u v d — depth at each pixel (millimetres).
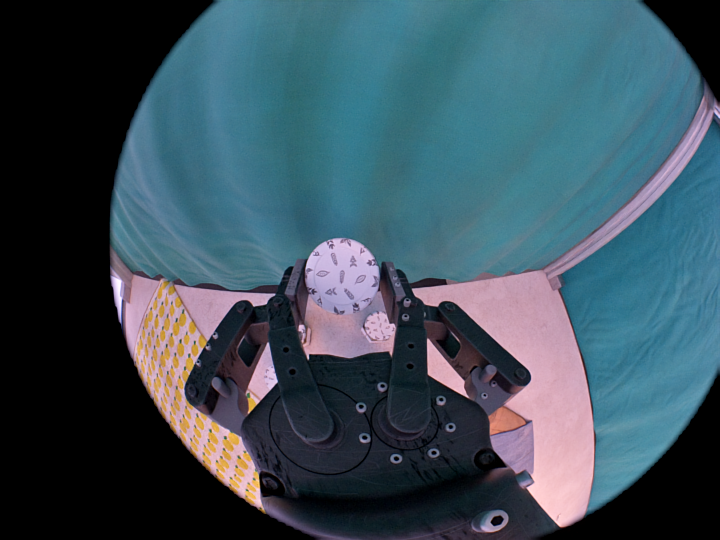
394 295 99
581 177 196
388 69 79
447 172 164
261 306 68
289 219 150
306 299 100
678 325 159
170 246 98
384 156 131
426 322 93
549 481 144
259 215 131
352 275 106
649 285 274
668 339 177
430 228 227
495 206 234
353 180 142
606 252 414
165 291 113
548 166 184
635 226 328
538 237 351
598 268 435
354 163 130
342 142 116
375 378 54
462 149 145
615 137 139
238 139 74
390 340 302
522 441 224
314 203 157
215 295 197
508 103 112
